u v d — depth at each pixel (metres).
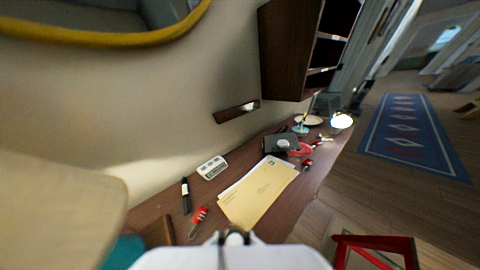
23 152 0.156
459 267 0.236
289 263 0.107
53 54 0.137
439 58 3.930
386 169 0.978
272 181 0.303
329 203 0.799
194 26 0.210
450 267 0.237
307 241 0.641
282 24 0.252
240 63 0.310
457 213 0.668
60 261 0.066
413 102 2.142
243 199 0.269
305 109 0.871
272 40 0.286
